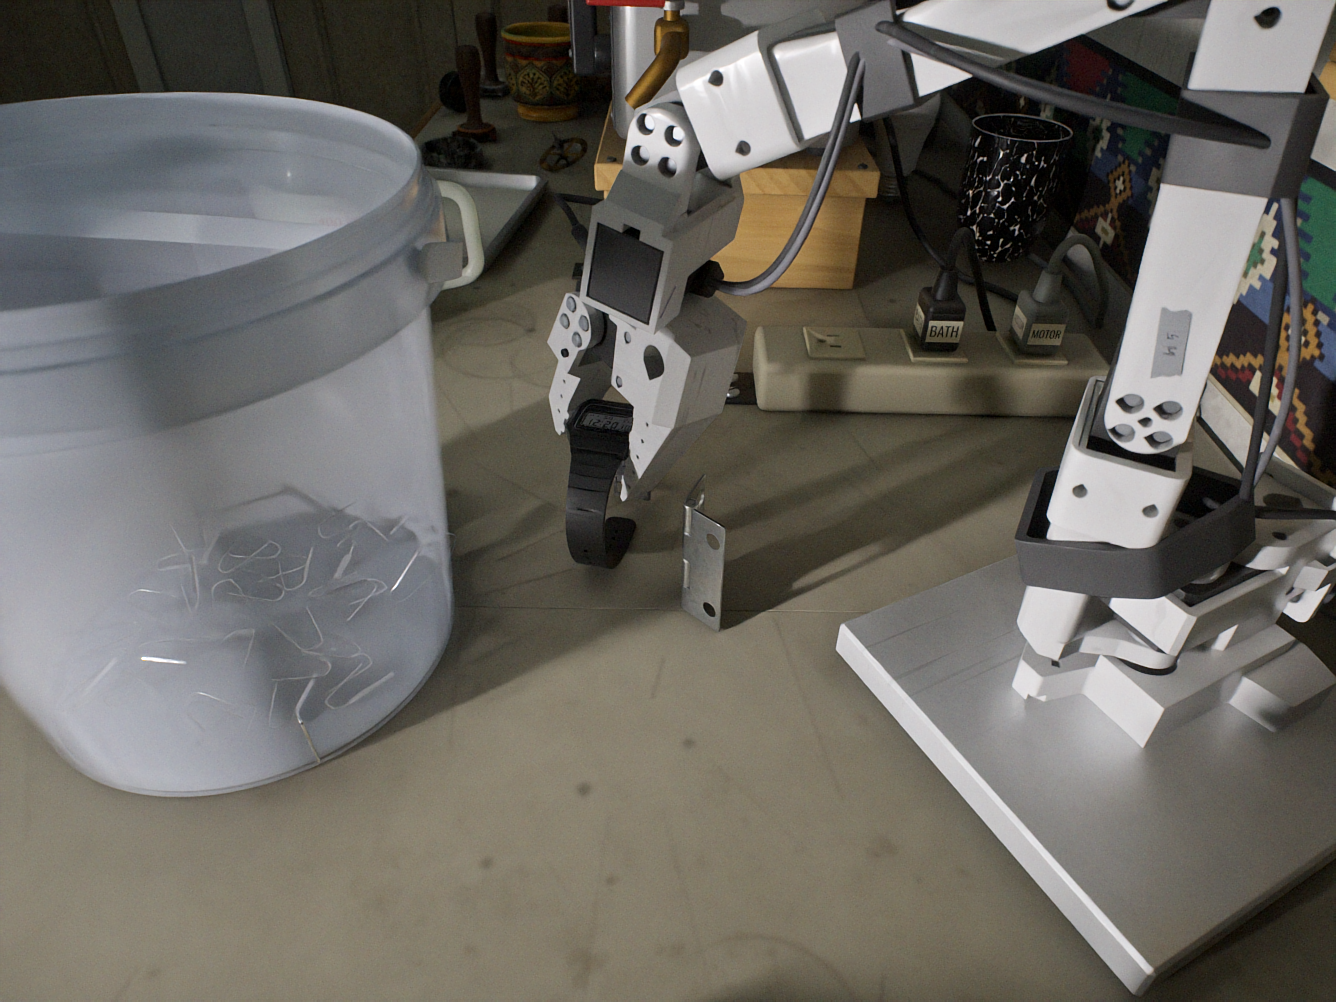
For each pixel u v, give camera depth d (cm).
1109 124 64.5
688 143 26.7
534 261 67.4
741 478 46.2
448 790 31.0
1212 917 26.5
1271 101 19.2
